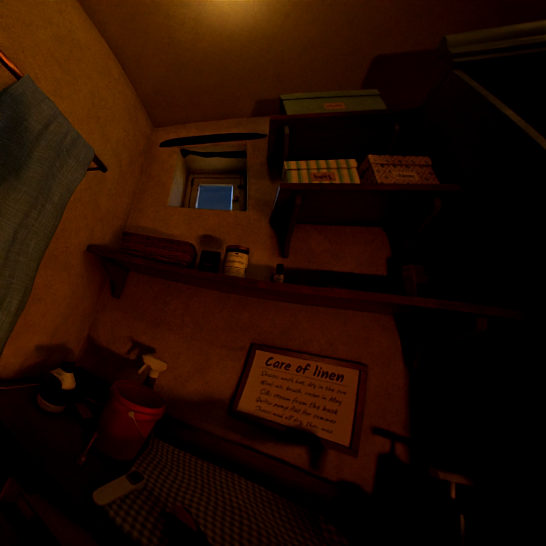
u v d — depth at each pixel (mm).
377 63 337
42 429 362
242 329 533
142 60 1000
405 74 278
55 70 745
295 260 530
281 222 631
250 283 432
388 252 287
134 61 1025
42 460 252
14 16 601
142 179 1234
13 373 592
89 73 891
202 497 164
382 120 313
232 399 401
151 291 842
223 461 266
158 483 213
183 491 186
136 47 946
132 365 684
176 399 506
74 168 476
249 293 522
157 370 535
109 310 901
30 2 643
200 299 698
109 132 997
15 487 358
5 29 582
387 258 283
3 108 341
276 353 401
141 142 1249
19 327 628
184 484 205
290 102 602
